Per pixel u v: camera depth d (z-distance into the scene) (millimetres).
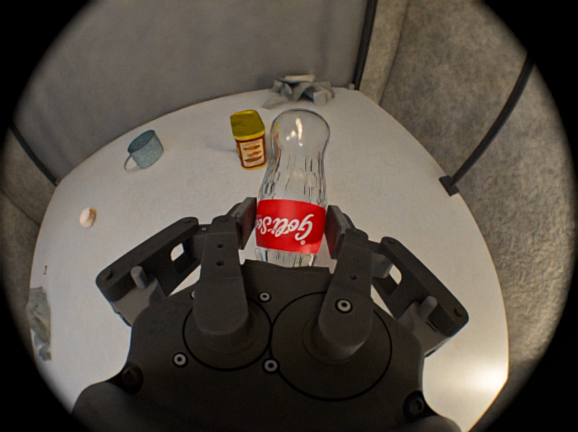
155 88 395
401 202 296
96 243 233
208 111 469
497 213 296
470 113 301
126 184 316
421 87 464
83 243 228
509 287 216
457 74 264
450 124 414
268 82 542
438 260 234
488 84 162
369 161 349
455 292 200
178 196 295
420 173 343
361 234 79
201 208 281
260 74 497
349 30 365
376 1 210
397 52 464
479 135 301
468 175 407
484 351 113
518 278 180
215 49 365
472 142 343
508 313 186
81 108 248
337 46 431
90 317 151
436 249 245
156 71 339
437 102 426
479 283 198
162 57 306
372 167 340
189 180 314
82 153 392
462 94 294
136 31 170
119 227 257
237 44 374
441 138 486
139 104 412
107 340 141
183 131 413
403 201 297
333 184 311
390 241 74
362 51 427
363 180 319
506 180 236
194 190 301
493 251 319
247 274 53
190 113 474
